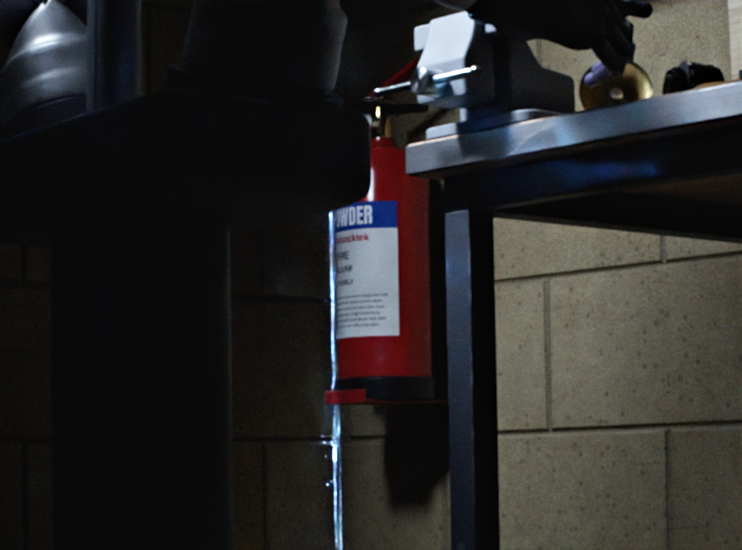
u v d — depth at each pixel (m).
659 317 2.706
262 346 3.119
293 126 1.671
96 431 1.756
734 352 2.603
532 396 2.881
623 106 1.949
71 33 1.982
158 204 1.733
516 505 2.894
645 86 2.111
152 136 1.607
